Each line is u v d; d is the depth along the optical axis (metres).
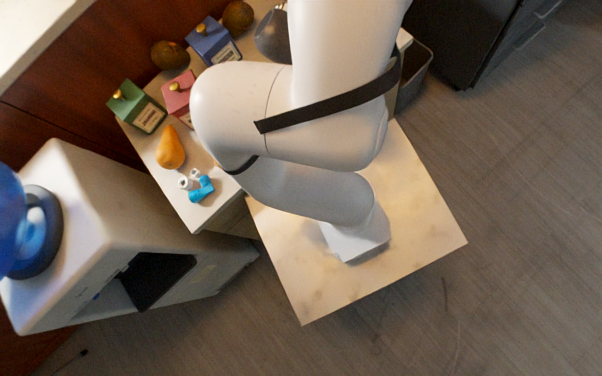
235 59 0.728
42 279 0.574
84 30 0.602
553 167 1.326
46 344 1.490
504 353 1.219
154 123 0.734
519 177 1.346
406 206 0.665
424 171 0.672
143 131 0.726
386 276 0.644
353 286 0.652
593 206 1.262
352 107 0.202
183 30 0.772
